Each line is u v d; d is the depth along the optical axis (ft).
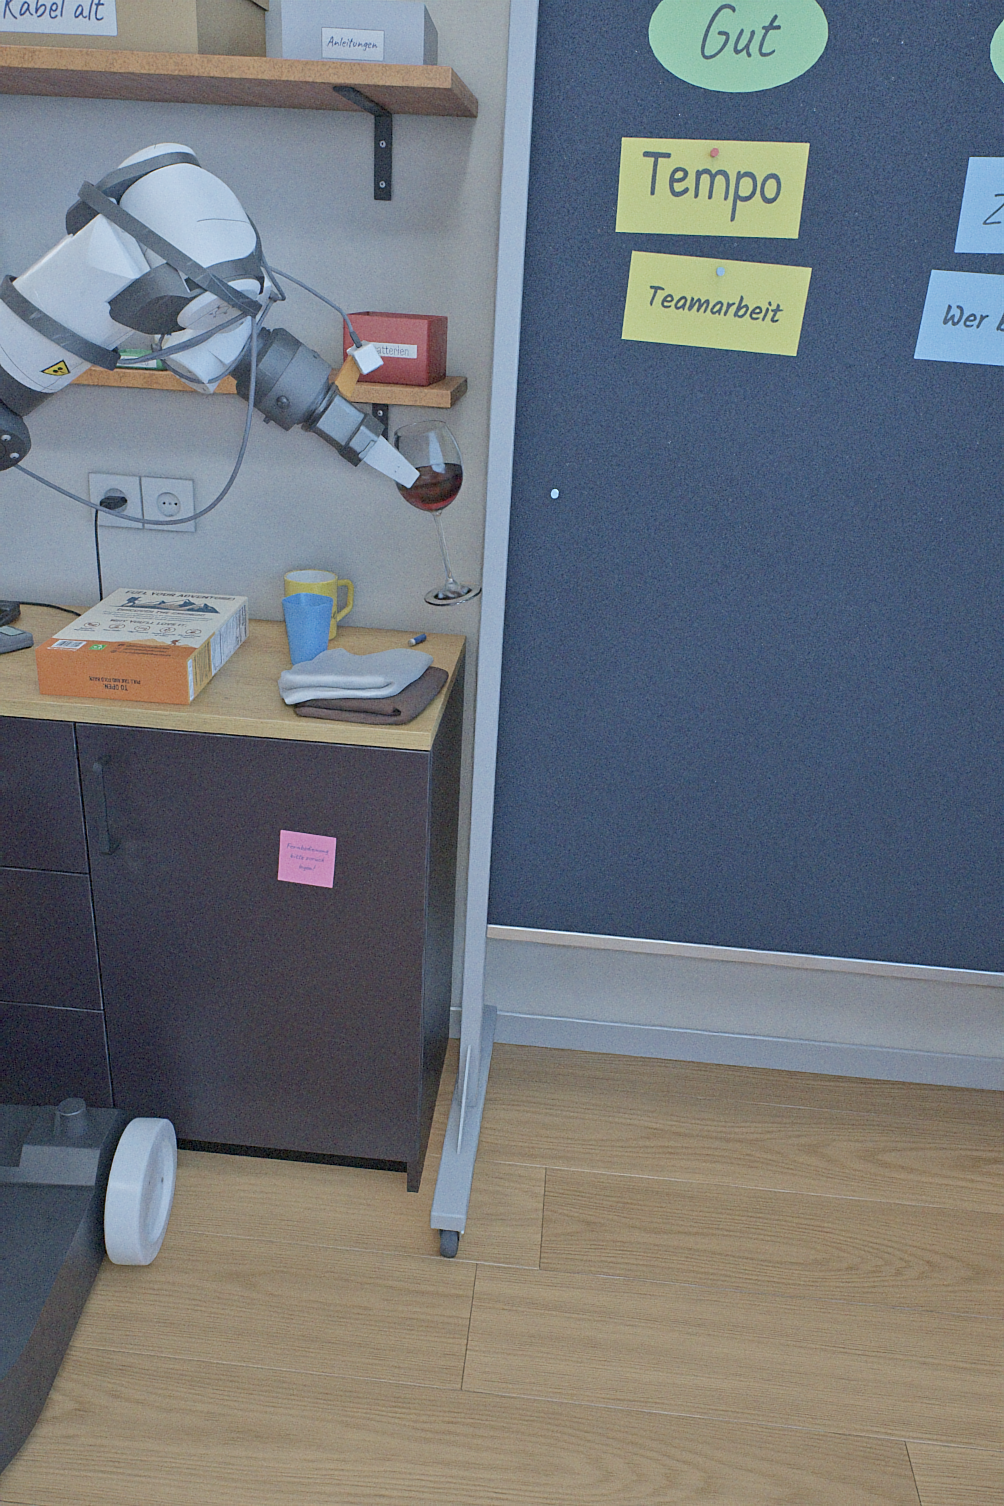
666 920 5.477
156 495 5.926
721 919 5.447
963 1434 4.892
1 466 3.646
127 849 5.216
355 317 5.032
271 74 4.284
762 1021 6.931
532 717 5.128
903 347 4.387
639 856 5.354
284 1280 5.433
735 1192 6.098
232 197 3.256
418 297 5.473
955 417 4.469
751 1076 6.976
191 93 4.849
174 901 5.306
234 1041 5.598
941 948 5.400
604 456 4.650
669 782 5.192
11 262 5.567
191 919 5.338
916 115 4.083
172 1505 4.447
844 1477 4.691
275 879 5.213
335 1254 5.588
